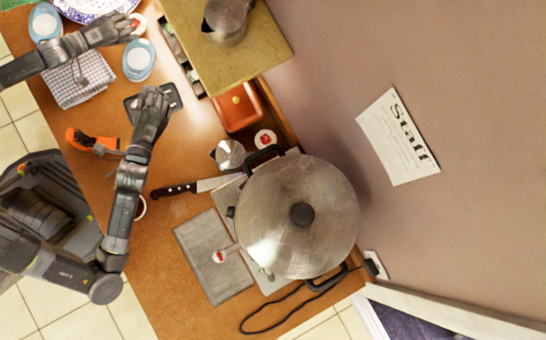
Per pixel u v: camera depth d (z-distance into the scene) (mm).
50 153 2197
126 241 1349
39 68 1440
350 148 1156
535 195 615
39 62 1438
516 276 752
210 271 1555
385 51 783
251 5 1163
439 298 1087
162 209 1566
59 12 1622
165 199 1571
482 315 888
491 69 576
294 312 1553
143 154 1321
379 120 921
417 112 784
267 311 1552
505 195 674
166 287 1536
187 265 1550
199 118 1615
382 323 2470
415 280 1192
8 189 2161
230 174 1589
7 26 1601
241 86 1531
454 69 641
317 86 1156
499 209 705
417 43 690
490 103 608
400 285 1324
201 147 1603
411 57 721
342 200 1102
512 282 772
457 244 885
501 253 759
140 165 1324
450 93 676
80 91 1526
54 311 2347
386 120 893
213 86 1161
